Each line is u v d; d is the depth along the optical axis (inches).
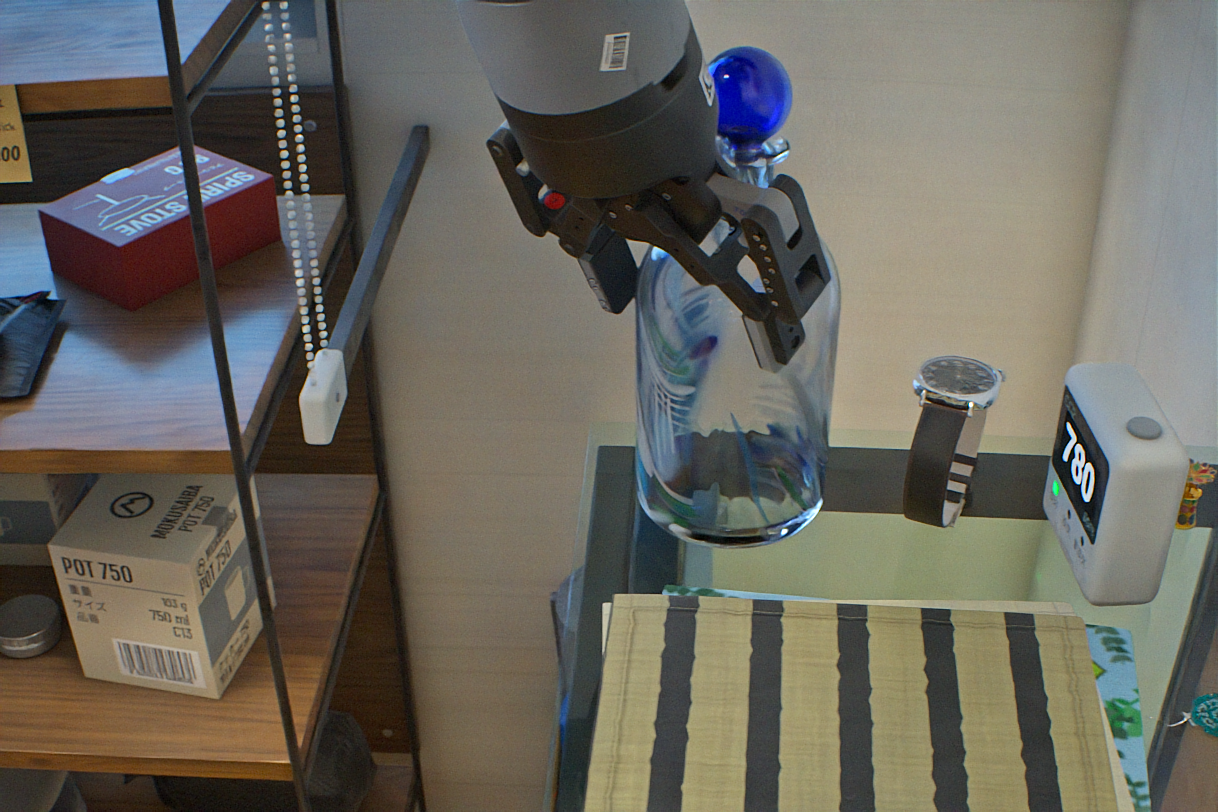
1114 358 47.14
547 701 64.73
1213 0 36.47
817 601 28.85
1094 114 46.85
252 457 37.62
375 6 45.95
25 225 45.54
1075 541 28.96
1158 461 26.60
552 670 63.60
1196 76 38.18
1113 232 47.09
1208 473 29.93
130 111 31.87
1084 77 46.06
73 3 34.12
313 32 47.16
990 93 46.69
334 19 42.59
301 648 46.77
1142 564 28.02
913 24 45.41
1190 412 39.42
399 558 60.25
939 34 45.55
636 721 26.58
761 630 28.20
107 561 42.56
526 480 57.55
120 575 42.80
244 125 48.18
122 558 42.35
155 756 43.61
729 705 26.83
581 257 27.11
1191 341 39.28
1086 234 49.63
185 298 41.85
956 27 45.36
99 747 43.87
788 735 26.31
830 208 49.72
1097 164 47.96
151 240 40.73
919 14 45.18
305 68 47.39
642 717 26.65
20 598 47.39
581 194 23.05
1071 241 49.84
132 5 33.75
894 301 51.82
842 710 26.72
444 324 53.40
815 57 46.35
